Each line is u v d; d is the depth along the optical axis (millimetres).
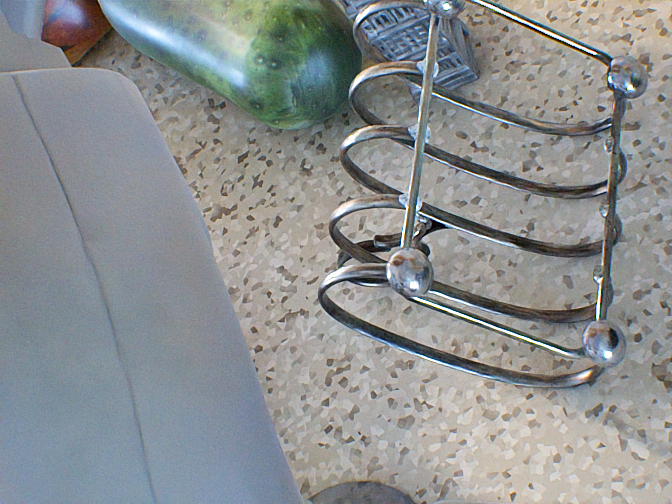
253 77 693
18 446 162
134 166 188
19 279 171
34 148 185
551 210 655
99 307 172
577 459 602
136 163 188
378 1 607
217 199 737
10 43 205
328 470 648
